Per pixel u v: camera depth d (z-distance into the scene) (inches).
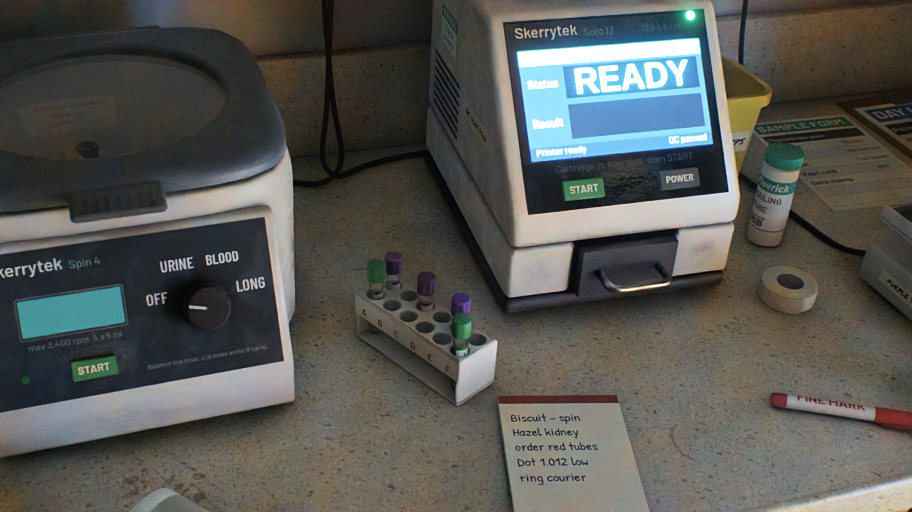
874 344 40.71
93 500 32.72
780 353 40.02
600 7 39.86
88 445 34.59
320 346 39.14
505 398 36.90
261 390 35.17
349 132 50.28
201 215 34.03
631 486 33.82
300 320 40.32
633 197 39.43
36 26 44.11
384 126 50.67
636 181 39.50
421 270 43.30
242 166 34.04
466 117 42.31
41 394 32.70
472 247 43.67
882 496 34.96
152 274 33.44
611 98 39.47
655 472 34.75
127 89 37.54
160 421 34.49
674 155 39.94
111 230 33.15
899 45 57.53
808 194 49.60
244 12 46.45
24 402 32.56
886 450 36.06
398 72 49.36
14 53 39.44
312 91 48.57
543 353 39.39
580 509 32.95
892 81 58.76
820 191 49.80
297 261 43.42
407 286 39.20
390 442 35.31
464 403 37.01
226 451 34.65
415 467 34.45
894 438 36.56
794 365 39.48
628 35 39.82
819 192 49.72
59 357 32.78
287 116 48.86
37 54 39.50
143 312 33.44
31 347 32.51
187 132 35.59
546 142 38.74
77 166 33.12
